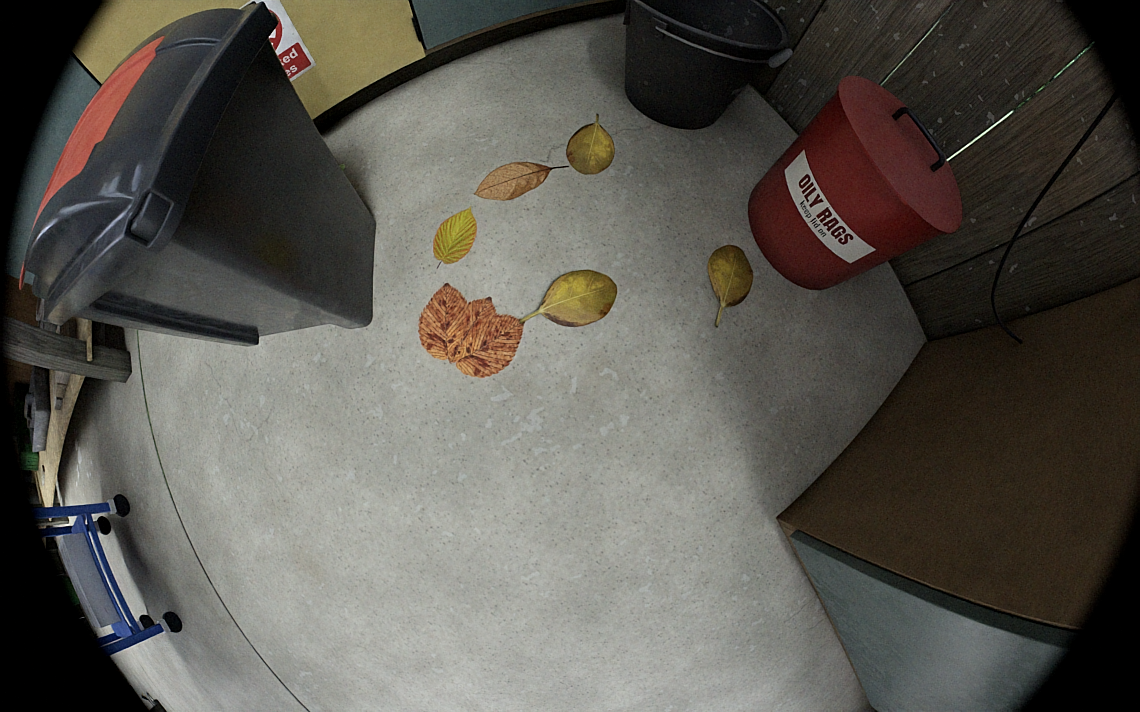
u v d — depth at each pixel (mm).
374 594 422
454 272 545
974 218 374
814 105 587
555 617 444
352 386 494
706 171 622
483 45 650
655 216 591
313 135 310
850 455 501
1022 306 323
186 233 138
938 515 241
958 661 99
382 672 378
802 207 450
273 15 153
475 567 454
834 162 359
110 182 64
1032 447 167
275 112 224
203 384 455
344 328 512
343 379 495
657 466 508
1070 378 149
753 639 446
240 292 251
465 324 527
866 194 336
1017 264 311
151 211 96
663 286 566
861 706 377
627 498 495
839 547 335
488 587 448
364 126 595
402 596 428
